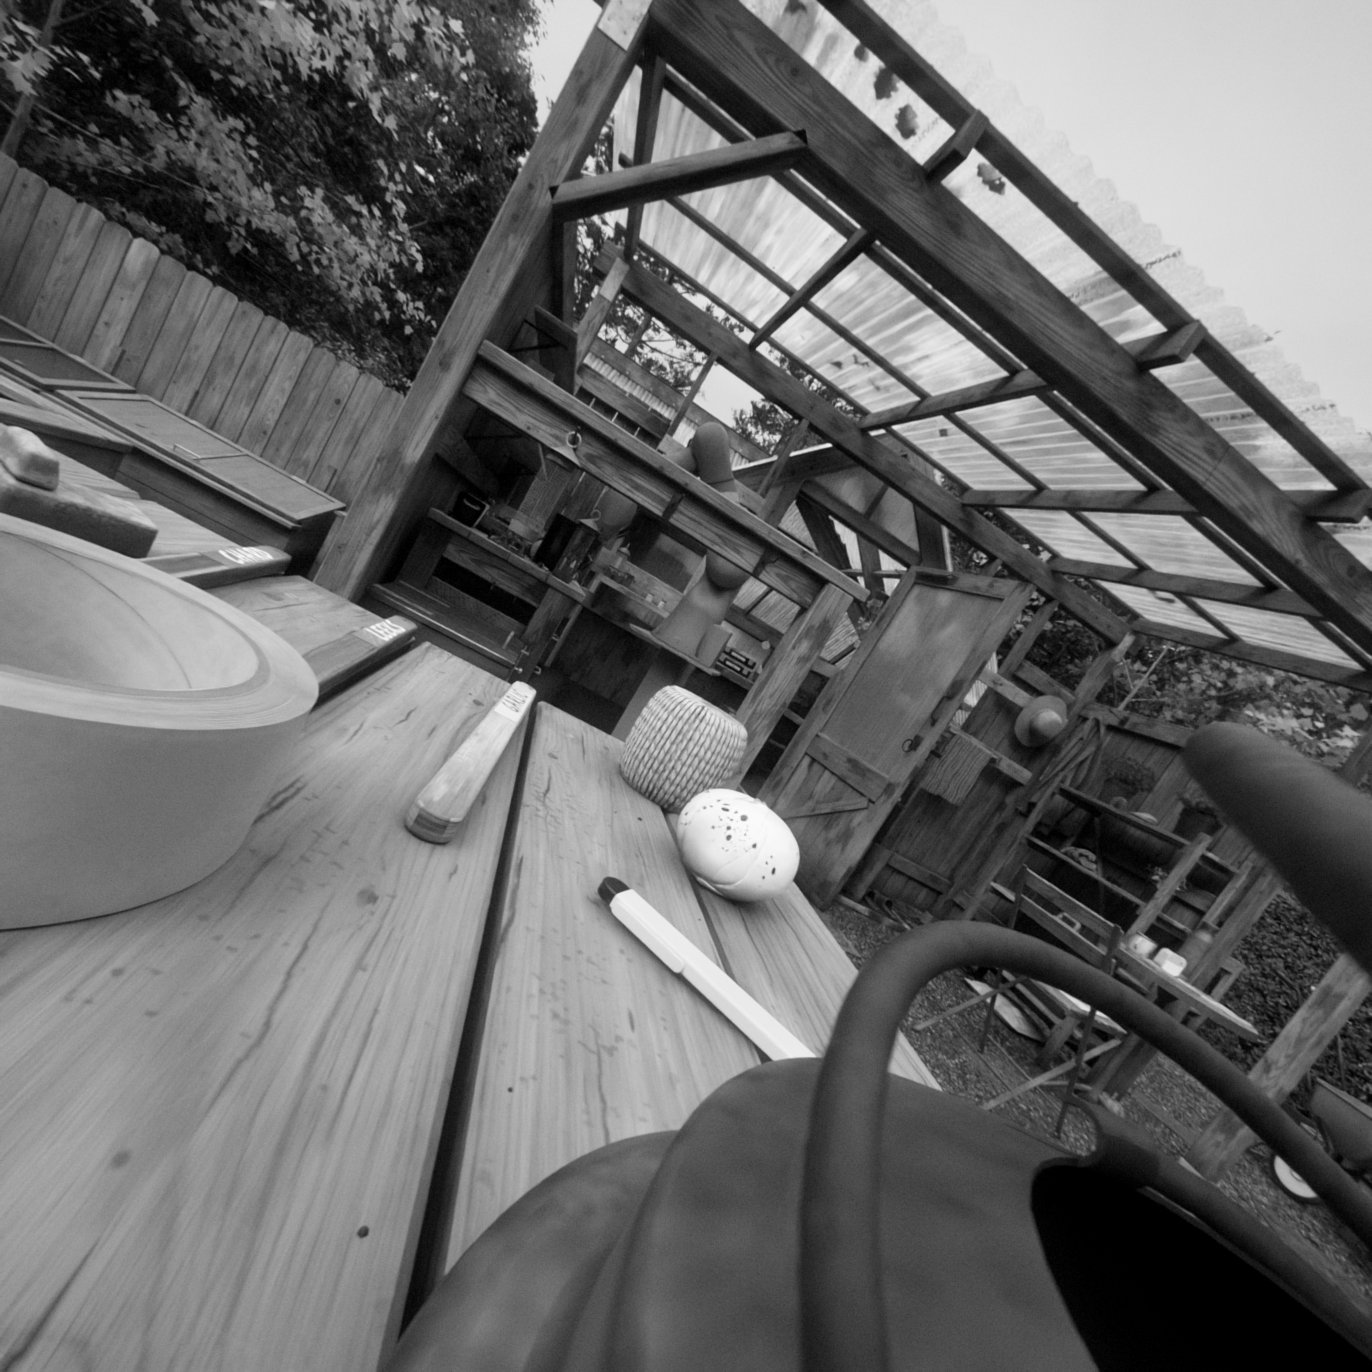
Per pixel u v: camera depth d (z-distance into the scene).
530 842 0.259
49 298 3.578
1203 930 2.597
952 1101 0.085
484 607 2.120
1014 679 4.016
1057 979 0.070
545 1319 0.064
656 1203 0.057
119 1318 0.077
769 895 0.308
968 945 0.060
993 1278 0.050
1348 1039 4.859
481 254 1.366
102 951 0.119
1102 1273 0.100
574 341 1.971
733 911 0.309
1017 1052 2.919
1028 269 1.564
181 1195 0.091
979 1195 0.059
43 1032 0.101
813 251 2.316
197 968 0.126
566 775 0.365
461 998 0.157
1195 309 1.546
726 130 1.896
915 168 1.470
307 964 0.141
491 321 1.400
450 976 0.162
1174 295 1.539
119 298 3.630
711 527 1.604
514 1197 0.117
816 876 3.400
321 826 0.192
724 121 1.873
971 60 1.290
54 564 0.164
